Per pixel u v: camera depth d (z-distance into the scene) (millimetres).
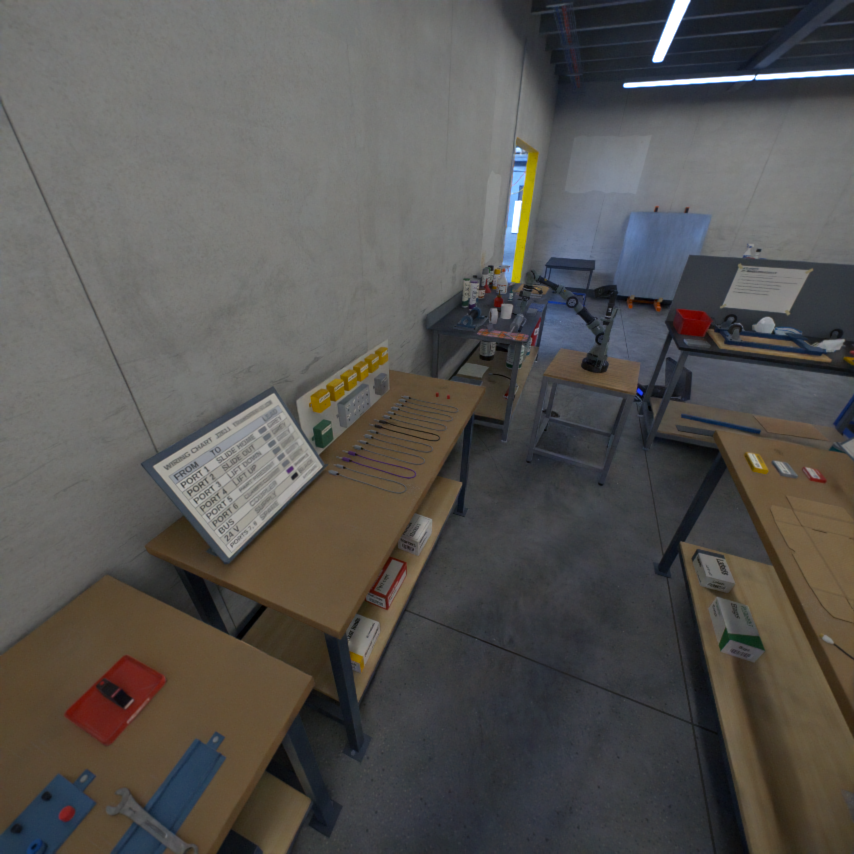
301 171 1362
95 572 988
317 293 1590
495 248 4467
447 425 1644
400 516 1179
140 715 724
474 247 3635
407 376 2071
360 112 1602
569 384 2429
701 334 2741
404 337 2534
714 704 1319
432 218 2549
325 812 1161
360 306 1931
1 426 758
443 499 2137
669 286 6650
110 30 786
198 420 1181
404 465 1399
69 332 829
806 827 1048
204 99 992
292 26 1197
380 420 1643
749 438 1600
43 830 589
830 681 819
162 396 1057
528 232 6538
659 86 5795
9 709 729
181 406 1117
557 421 3153
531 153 5821
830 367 2311
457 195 2902
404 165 2045
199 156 1011
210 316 1144
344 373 1477
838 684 799
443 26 2123
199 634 857
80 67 755
